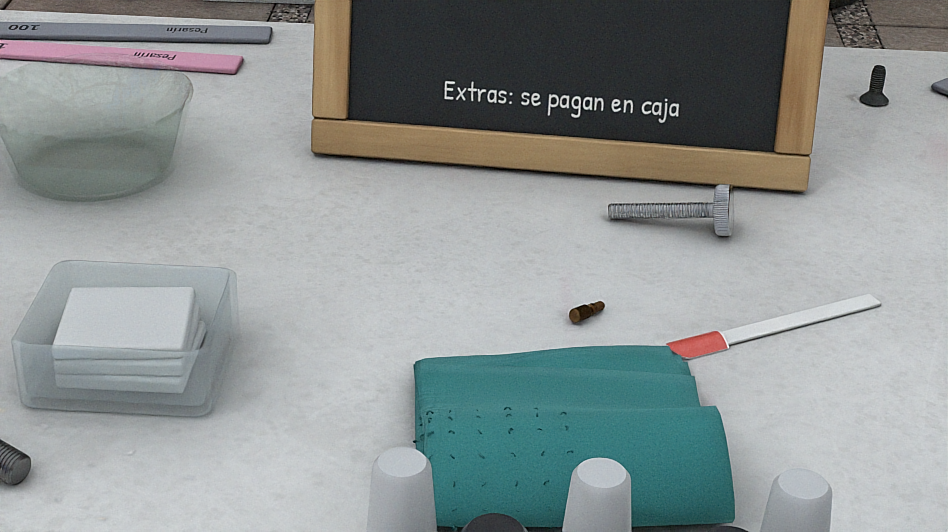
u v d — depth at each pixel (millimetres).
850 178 792
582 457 541
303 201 756
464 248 721
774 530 451
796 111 760
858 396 627
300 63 898
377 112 787
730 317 676
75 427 596
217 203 752
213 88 865
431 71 779
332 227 734
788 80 756
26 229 725
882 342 662
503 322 667
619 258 717
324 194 762
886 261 720
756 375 638
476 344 652
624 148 774
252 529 548
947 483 580
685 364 639
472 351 648
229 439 592
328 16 773
